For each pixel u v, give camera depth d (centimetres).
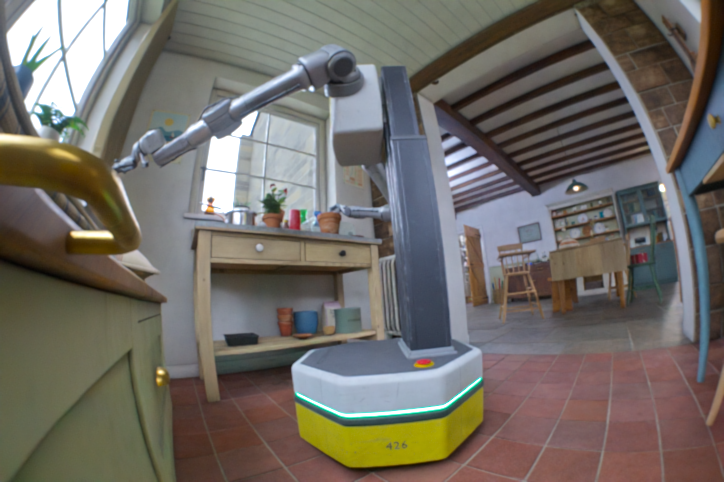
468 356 62.3
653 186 314.8
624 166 382.1
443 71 181.1
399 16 143.5
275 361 163.5
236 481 43.8
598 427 45.2
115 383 14.9
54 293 6.0
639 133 275.0
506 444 53.4
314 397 58.9
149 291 30.9
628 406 47.3
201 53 146.8
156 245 127.4
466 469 46.9
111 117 67.9
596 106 245.7
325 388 55.7
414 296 69.4
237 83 173.6
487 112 296.3
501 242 628.8
